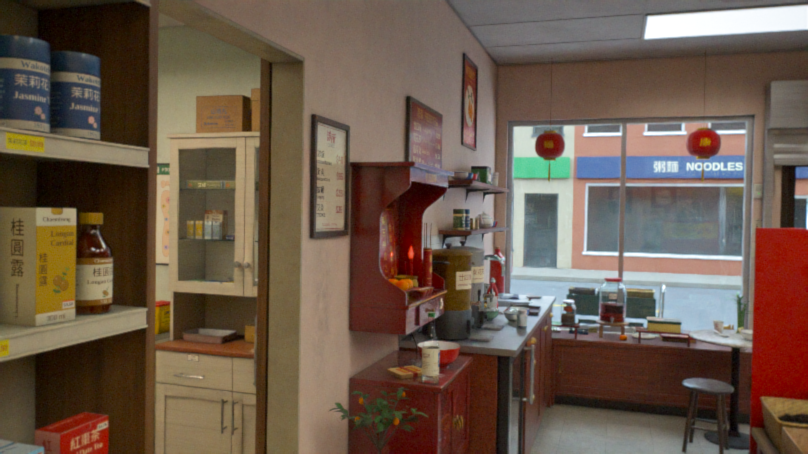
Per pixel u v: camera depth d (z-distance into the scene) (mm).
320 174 2411
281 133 2302
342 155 2600
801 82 4982
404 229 3275
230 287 3296
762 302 2685
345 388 2701
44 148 937
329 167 2485
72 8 1190
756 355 2695
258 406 2345
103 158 1045
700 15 4279
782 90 5022
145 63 1143
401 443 2661
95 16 1174
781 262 2663
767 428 2566
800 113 4987
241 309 3619
